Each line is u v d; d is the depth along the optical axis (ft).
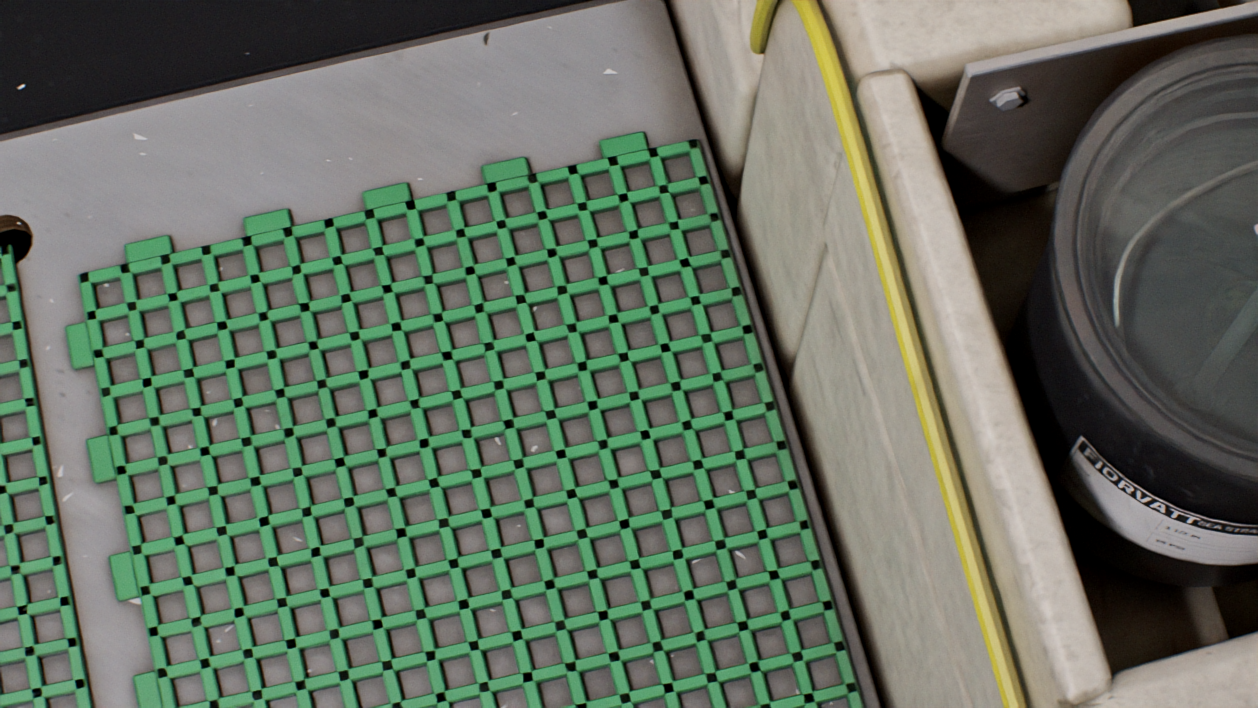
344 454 3.735
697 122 3.973
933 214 2.852
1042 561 2.710
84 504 3.710
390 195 3.890
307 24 4.024
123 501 3.693
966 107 2.822
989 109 2.845
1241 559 2.919
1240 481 2.630
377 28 4.026
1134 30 2.765
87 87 3.970
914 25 2.937
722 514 3.744
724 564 3.696
